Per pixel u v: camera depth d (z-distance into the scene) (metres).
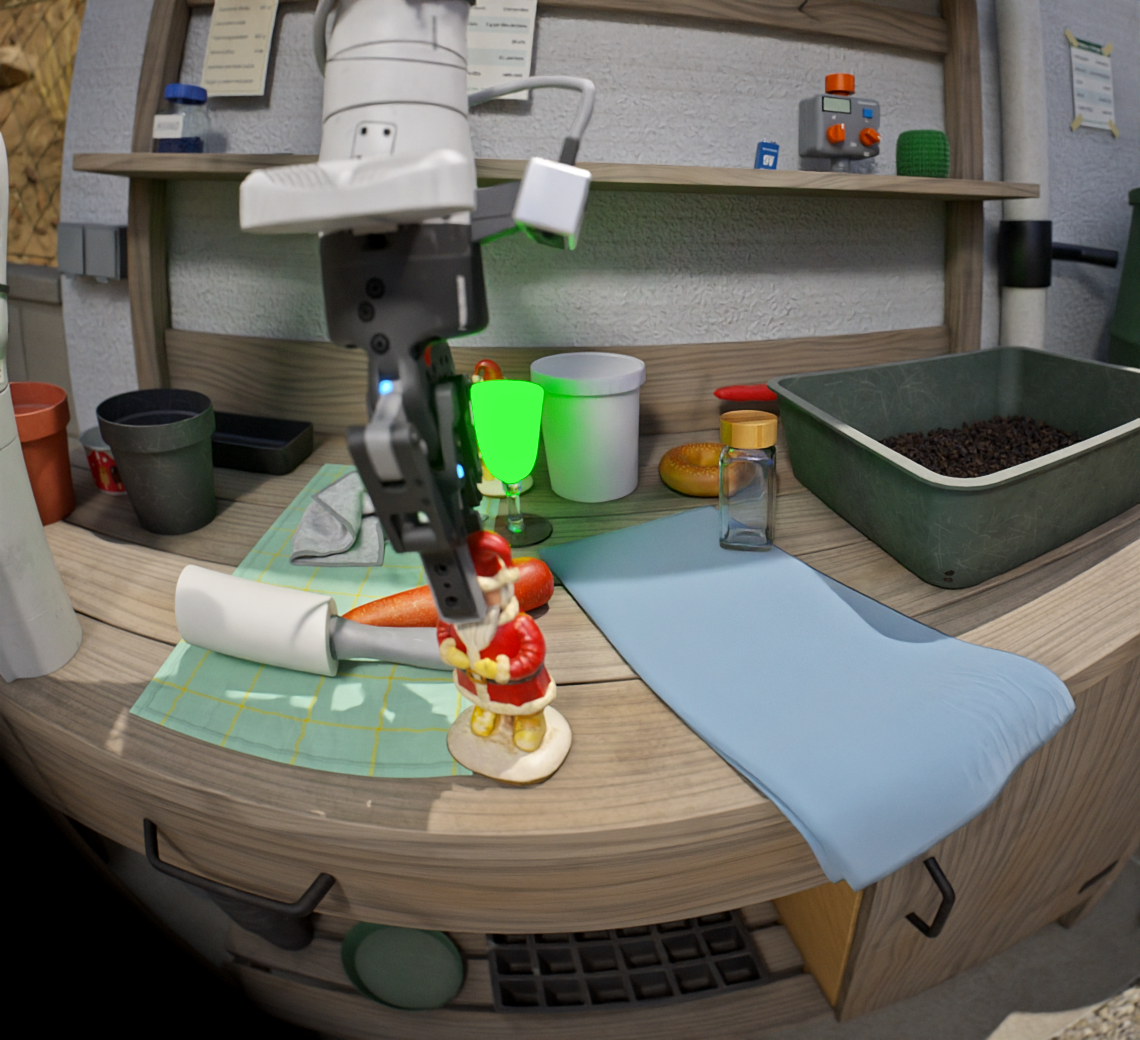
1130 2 1.182
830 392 0.662
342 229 0.187
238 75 0.532
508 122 0.706
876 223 0.900
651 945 0.311
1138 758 0.346
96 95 0.443
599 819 0.164
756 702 0.261
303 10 0.593
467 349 0.650
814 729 0.235
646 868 0.177
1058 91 1.065
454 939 0.245
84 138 0.434
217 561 0.261
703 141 0.803
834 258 0.872
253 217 0.144
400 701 0.208
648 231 0.772
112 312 0.453
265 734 0.137
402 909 0.115
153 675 0.124
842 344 0.840
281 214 0.147
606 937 0.322
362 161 0.163
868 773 0.202
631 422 0.554
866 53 0.904
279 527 0.341
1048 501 0.397
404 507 0.164
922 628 0.334
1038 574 0.388
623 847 0.160
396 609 0.261
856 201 0.889
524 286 0.708
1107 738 0.318
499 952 0.239
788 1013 0.222
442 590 0.182
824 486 0.535
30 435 0.170
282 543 0.320
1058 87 1.066
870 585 0.396
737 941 0.340
